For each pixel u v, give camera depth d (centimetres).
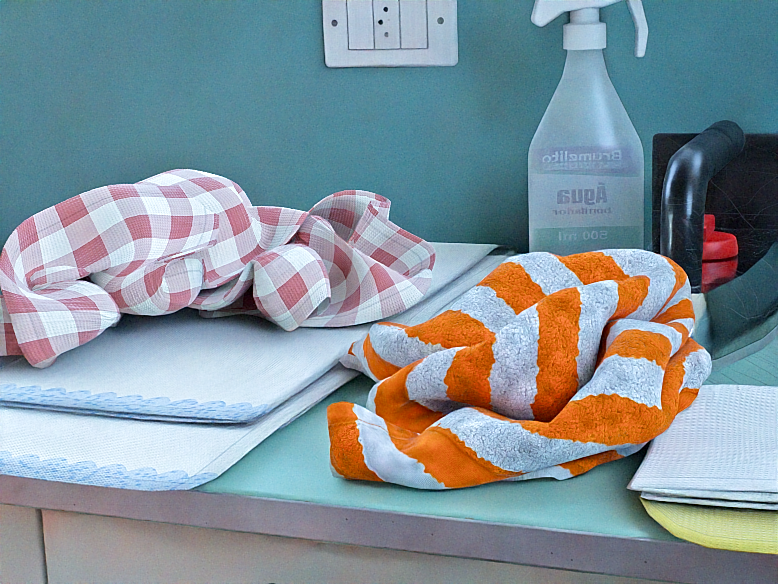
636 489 61.6
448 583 68.3
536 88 118.2
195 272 88.7
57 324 82.1
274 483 67.6
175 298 87.8
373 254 97.8
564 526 61.5
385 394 71.6
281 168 128.1
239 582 72.5
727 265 89.4
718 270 88.1
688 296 77.6
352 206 100.6
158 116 131.4
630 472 67.3
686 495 60.8
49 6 132.9
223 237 93.5
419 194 124.0
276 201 129.0
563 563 61.7
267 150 128.2
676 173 84.1
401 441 68.3
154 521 69.0
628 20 114.3
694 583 59.8
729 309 83.9
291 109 126.5
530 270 75.0
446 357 69.4
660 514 60.4
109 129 133.5
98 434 73.2
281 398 76.6
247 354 85.4
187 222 91.3
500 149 120.5
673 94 114.4
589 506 63.4
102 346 88.5
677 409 67.6
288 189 128.3
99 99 133.2
